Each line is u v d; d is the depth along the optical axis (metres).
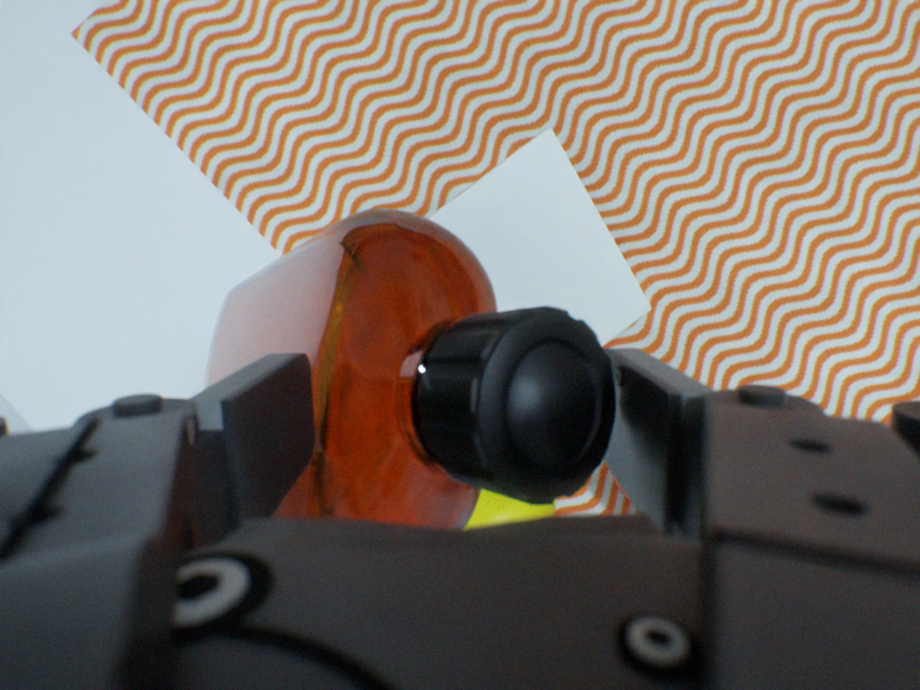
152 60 0.481
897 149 0.474
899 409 0.060
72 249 0.478
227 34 0.482
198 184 0.479
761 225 0.473
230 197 0.477
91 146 0.481
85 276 0.477
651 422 0.079
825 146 0.475
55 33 0.484
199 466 0.065
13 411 0.478
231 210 0.478
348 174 0.477
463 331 0.092
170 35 0.482
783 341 0.470
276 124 0.479
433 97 0.479
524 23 0.480
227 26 0.482
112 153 0.480
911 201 0.473
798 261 0.472
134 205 0.479
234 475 0.073
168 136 0.479
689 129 0.476
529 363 0.083
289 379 0.095
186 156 0.480
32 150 0.481
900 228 0.472
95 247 0.478
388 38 0.480
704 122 0.476
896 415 0.059
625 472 0.091
